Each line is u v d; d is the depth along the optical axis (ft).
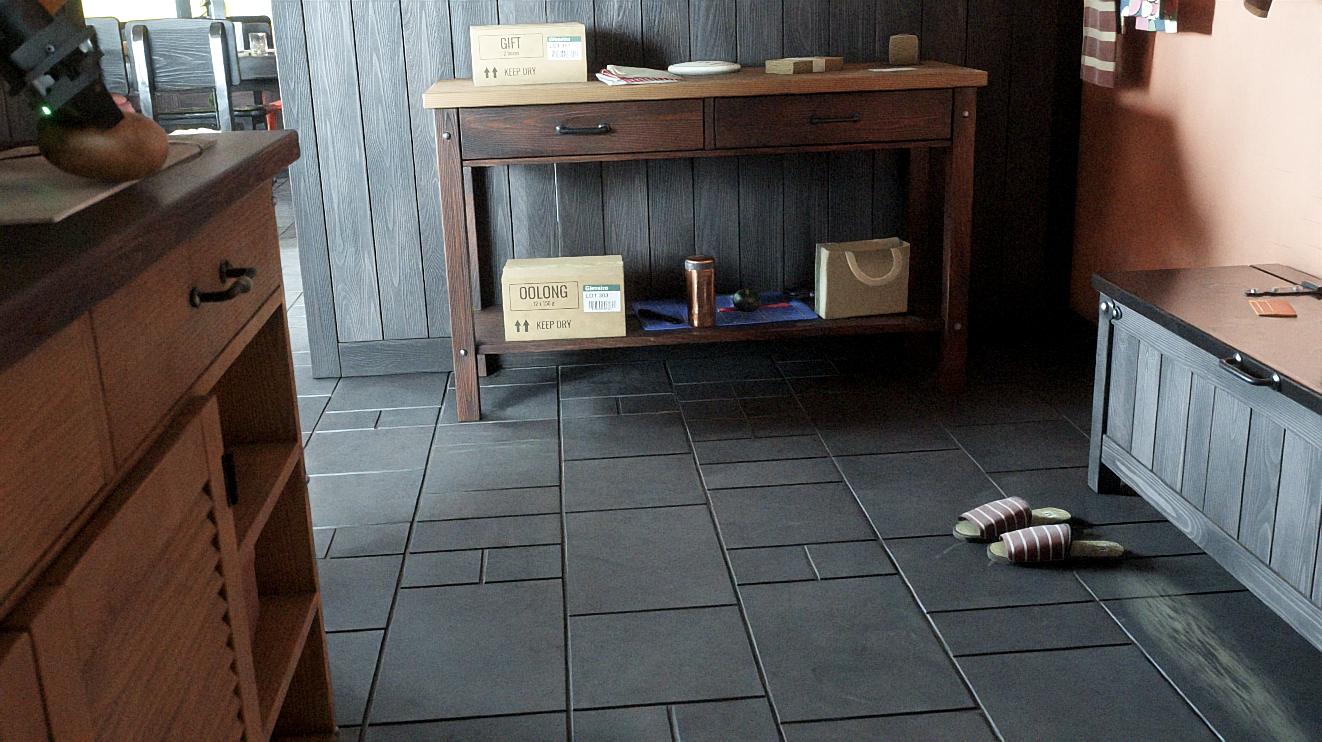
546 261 10.887
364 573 7.871
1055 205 11.925
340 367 11.809
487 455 9.767
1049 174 11.843
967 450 9.542
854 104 10.071
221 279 4.157
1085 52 10.619
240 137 4.776
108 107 3.418
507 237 11.596
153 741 3.100
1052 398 10.620
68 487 2.813
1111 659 6.615
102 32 16.974
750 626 7.077
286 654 4.932
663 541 8.178
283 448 5.160
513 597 7.500
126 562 2.965
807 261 11.888
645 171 11.530
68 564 2.689
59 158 3.456
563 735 6.114
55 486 2.742
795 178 11.659
